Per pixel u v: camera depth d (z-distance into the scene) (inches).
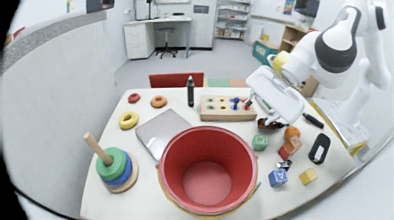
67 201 4.21
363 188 4.46
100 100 14.87
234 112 18.23
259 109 21.44
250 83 15.87
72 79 8.55
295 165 13.59
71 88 8.49
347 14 7.28
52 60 4.91
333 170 12.78
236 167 10.87
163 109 18.32
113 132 13.28
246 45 155.52
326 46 7.68
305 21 68.69
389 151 5.91
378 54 11.96
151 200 8.69
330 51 7.50
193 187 10.51
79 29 7.95
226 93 23.86
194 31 99.59
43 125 4.03
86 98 11.48
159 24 88.42
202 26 98.25
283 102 12.75
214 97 20.40
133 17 77.65
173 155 9.32
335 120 22.31
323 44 7.91
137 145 12.88
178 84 26.05
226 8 138.11
